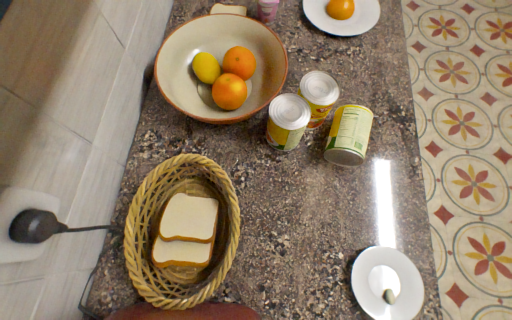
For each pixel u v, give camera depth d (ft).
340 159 1.623
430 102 5.310
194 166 1.550
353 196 1.623
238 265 1.484
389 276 1.445
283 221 1.570
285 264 1.487
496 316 4.010
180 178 1.661
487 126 5.121
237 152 1.723
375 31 2.087
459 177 4.761
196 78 1.888
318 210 1.593
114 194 1.628
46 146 1.071
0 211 0.853
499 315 4.015
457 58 5.694
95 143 1.387
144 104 1.850
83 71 1.239
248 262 1.490
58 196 1.164
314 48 2.026
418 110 5.245
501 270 4.229
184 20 2.125
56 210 1.087
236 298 1.426
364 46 2.034
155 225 1.554
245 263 1.488
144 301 1.420
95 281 1.454
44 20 1.006
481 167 4.828
